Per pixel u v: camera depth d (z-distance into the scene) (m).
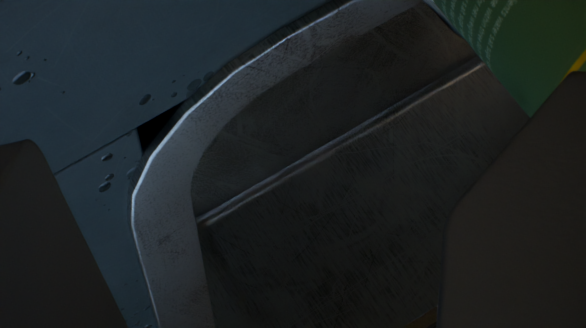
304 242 0.829
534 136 0.110
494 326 0.089
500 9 0.368
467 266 0.096
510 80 0.378
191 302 0.606
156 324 0.612
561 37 0.355
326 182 0.843
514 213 0.101
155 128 0.527
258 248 0.827
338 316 0.812
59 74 0.423
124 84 0.448
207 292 0.607
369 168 0.847
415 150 0.853
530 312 0.090
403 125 0.859
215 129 0.497
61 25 0.405
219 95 0.480
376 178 0.845
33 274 0.129
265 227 0.832
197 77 0.471
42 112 0.434
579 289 0.091
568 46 0.354
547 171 0.105
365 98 0.828
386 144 0.854
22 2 0.386
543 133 0.110
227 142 0.774
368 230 0.832
